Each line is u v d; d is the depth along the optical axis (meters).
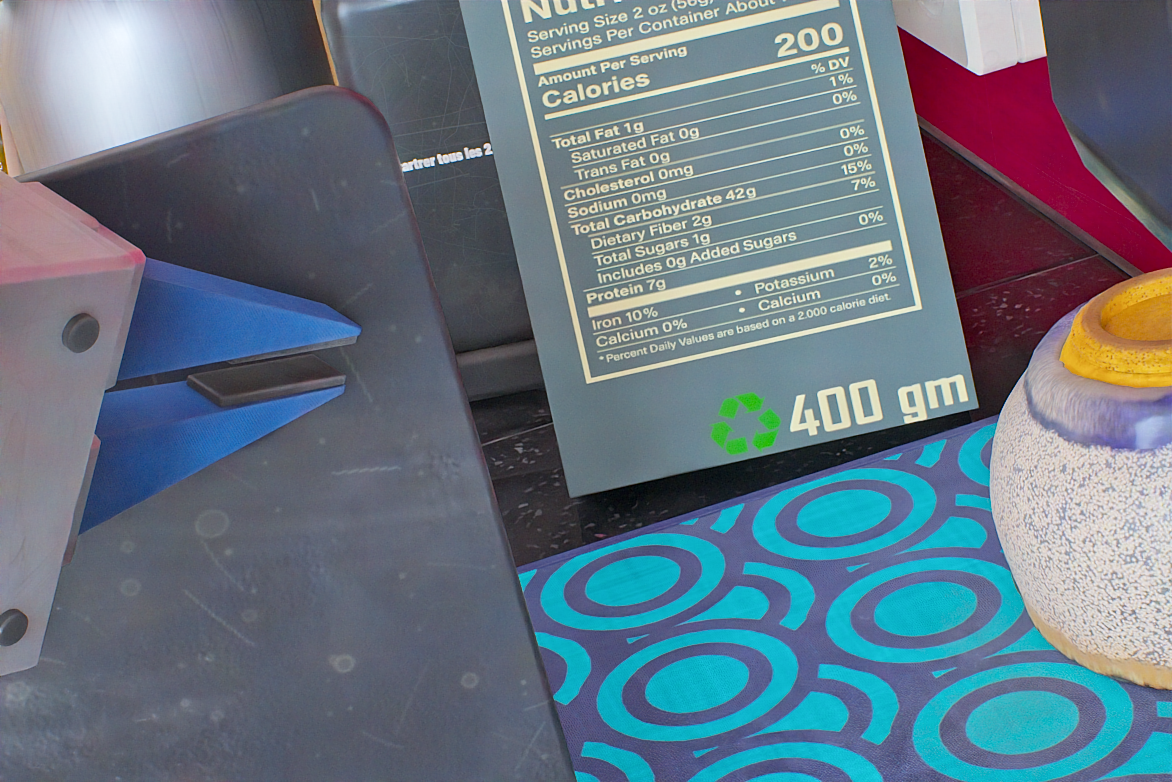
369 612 0.503
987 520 0.771
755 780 0.672
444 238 0.899
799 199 0.820
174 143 0.461
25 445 0.386
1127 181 0.169
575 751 0.703
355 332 0.468
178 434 0.441
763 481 0.836
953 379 0.821
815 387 0.822
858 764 0.668
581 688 0.733
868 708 0.691
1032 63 0.962
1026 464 0.670
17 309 0.371
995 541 0.759
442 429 0.493
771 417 0.823
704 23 0.818
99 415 0.432
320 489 0.492
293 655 0.503
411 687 0.512
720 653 0.734
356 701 0.510
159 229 0.466
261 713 0.506
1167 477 0.641
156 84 0.896
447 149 0.885
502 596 0.509
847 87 0.818
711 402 0.823
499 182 0.890
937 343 0.821
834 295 0.821
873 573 0.757
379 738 0.514
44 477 0.393
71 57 0.895
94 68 0.893
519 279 0.905
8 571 0.397
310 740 0.510
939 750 0.666
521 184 0.821
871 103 0.818
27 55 0.905
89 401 0.393
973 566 0.748
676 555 0.793
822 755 0.675
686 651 0.739
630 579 0.786
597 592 0.783
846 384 0.822
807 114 0.819
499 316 0.911
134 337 0.419
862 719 0.687
